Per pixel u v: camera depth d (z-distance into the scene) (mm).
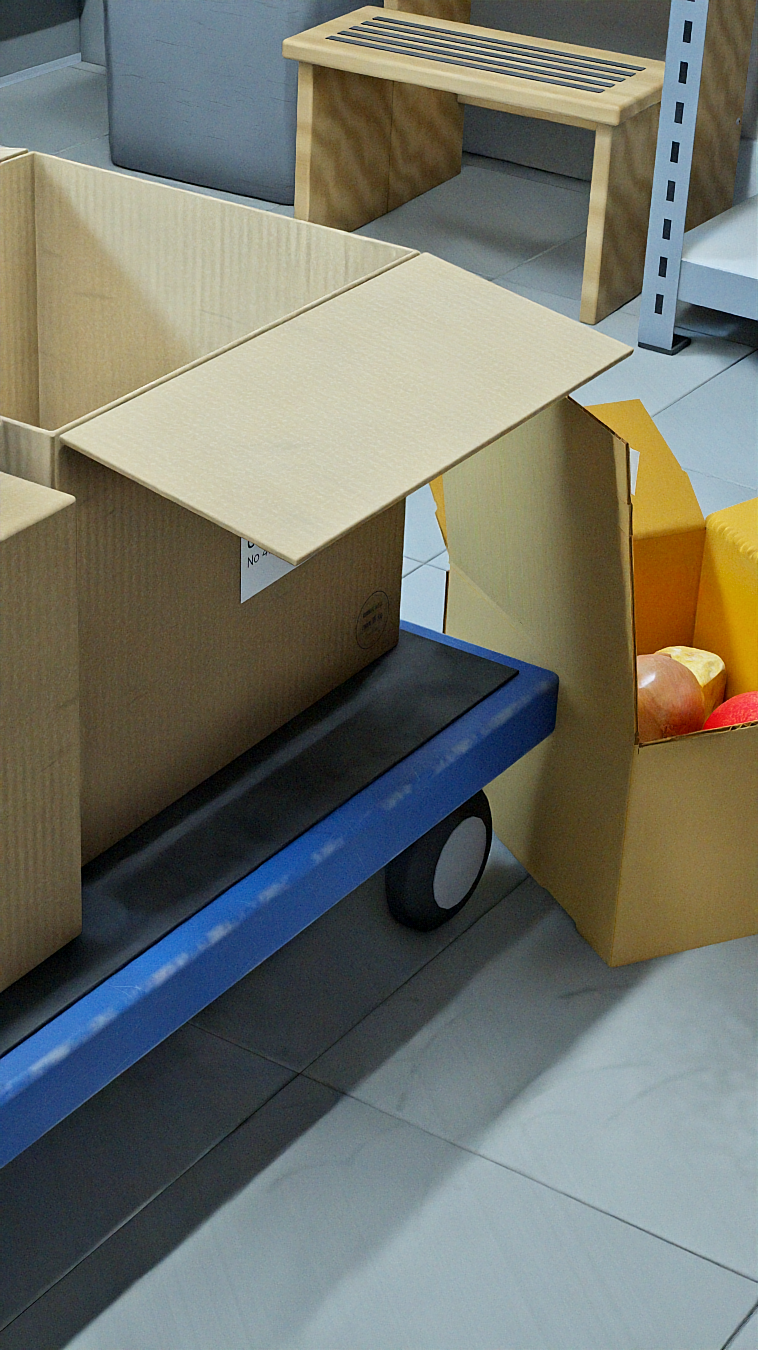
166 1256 1373
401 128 2846
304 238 1543
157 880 1383
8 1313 1331
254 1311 1340
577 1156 1460
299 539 1213
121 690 1370
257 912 1376
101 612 1332
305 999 1579
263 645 1484
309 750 1509
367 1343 1323
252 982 1592
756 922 1658
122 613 1349
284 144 2843
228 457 1263
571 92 2507
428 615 2032
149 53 2880
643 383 2472
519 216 2885
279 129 2837
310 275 1551
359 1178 1435
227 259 1581
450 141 2960
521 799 1701
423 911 1611
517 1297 1358
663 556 1822
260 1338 1323
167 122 2908
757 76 2846
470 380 1379
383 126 2808
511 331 1437
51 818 1279
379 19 2707
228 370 1336
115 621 1346
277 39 2788
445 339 1414
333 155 2729
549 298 2663
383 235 2810
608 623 1528
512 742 1582
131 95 2917
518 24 2989
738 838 1615
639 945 1623
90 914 1352
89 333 1666
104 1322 1328
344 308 1421
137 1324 1328
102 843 1400
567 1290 1364
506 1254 1386
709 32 2651
